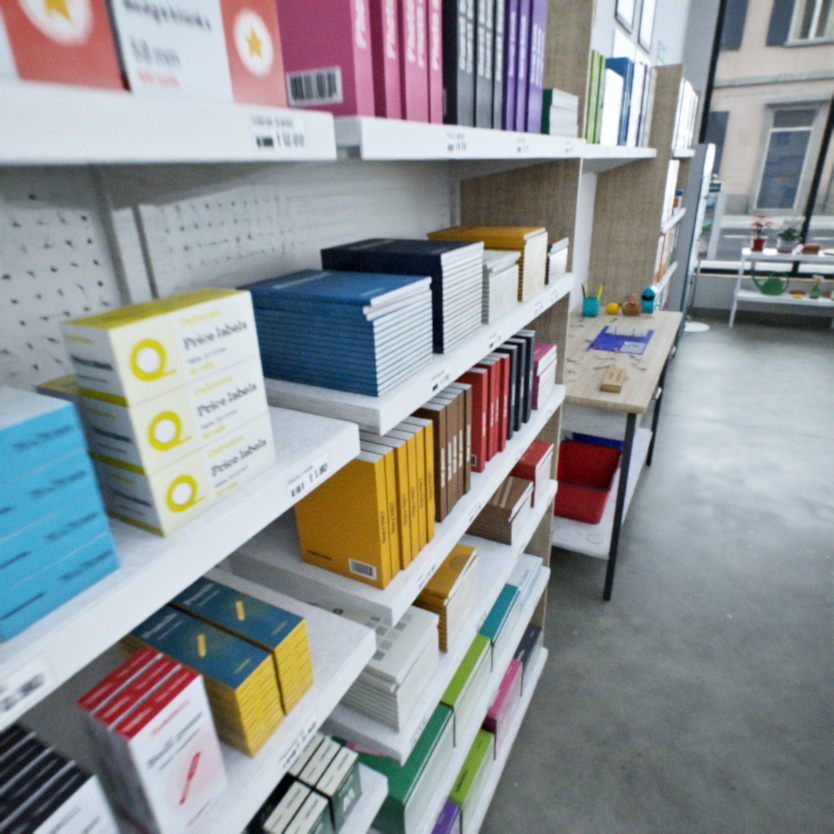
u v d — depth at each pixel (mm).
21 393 367
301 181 958
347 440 600
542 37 1002
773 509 2864
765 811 1548
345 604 829
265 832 722
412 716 955
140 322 382
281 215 929
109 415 400
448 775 1183
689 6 5361
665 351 2398
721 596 2309
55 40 308
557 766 1681
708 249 5518
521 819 1548
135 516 440
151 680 487
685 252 4365
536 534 1775
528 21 926
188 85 384
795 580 2382
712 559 2523
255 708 570
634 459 2930
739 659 2018
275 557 883
